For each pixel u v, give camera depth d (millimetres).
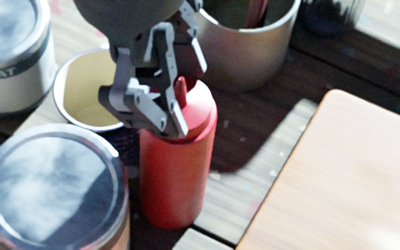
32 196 763
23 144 782
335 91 939
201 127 739
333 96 937
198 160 773
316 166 903
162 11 609
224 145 924
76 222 755
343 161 907
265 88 953
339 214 883
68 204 761
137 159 913
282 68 964
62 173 772
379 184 898
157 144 748
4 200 760
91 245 745
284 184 894
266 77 939
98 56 863
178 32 713
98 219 757
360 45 980
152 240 879
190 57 731
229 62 902
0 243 755
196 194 833
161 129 670
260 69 919
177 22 692
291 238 871
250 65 907
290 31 904
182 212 851
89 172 774
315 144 913
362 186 897
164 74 662
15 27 857
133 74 637
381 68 970
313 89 955
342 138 917
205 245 879
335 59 972
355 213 884
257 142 927
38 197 762
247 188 906
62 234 750
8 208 757
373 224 880
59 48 962
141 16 605
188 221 876
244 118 938
